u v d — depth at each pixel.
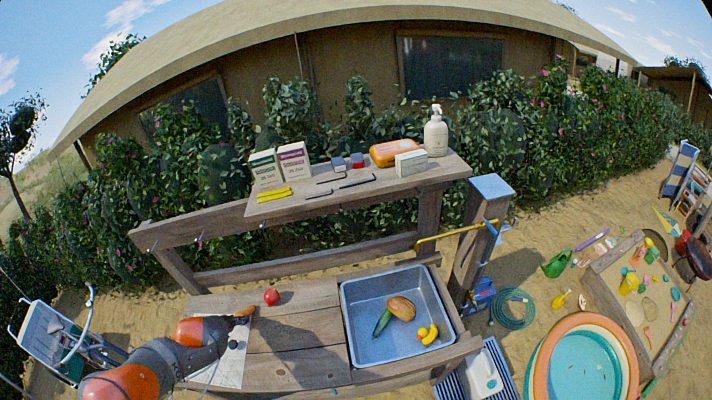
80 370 1.017
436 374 1.096
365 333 1.008
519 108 1.553
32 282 1.380
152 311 1.922
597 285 1.270
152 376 0.326
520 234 2.068
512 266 1.827
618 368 0.759
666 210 1.580
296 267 1.068
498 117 1.619
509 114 1.584
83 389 0.174
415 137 1.694
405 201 2.092
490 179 0.820
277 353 0.808
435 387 1.242
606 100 1.513
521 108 1.687
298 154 0.685
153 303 2.007
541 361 0.992
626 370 0.667
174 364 0.414
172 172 1.478
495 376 1.013
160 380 0.343
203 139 1.572
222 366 0.763
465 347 0.721
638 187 2.104
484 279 1.533
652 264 1.103
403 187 0.657
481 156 1.753
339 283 1.047
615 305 1.045
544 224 2.089
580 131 1.689
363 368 0.735
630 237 1.366
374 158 0.706
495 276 1.796
